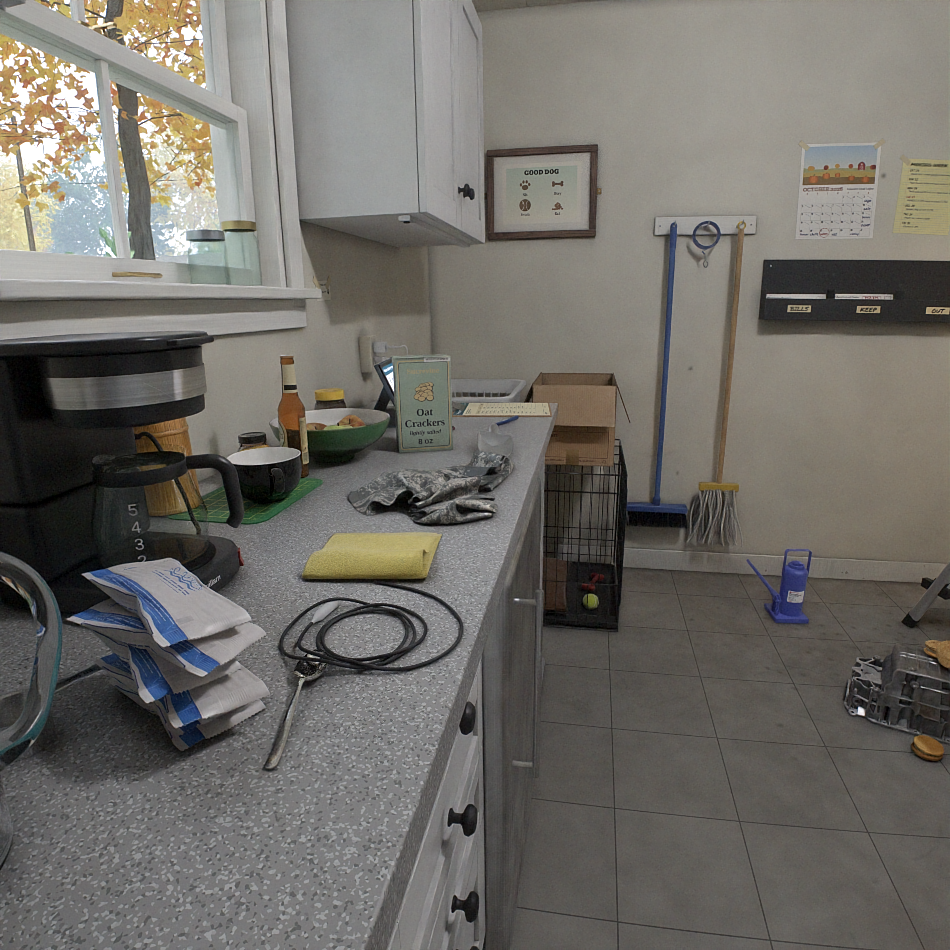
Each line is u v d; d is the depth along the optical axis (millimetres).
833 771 1544
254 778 398
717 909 1188
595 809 1458
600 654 2127
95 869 326
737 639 2196
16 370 558
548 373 2533
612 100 2310
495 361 2689
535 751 939
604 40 2254
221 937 290
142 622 421
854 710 1767
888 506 2536
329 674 516
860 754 1599
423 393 1272
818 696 1854
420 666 524
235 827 358
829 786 1494
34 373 578
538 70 2328
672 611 2413
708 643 2177
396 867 336
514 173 2446
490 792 930
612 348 2578
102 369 536
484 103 2400
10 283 659
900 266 2271
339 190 1399
